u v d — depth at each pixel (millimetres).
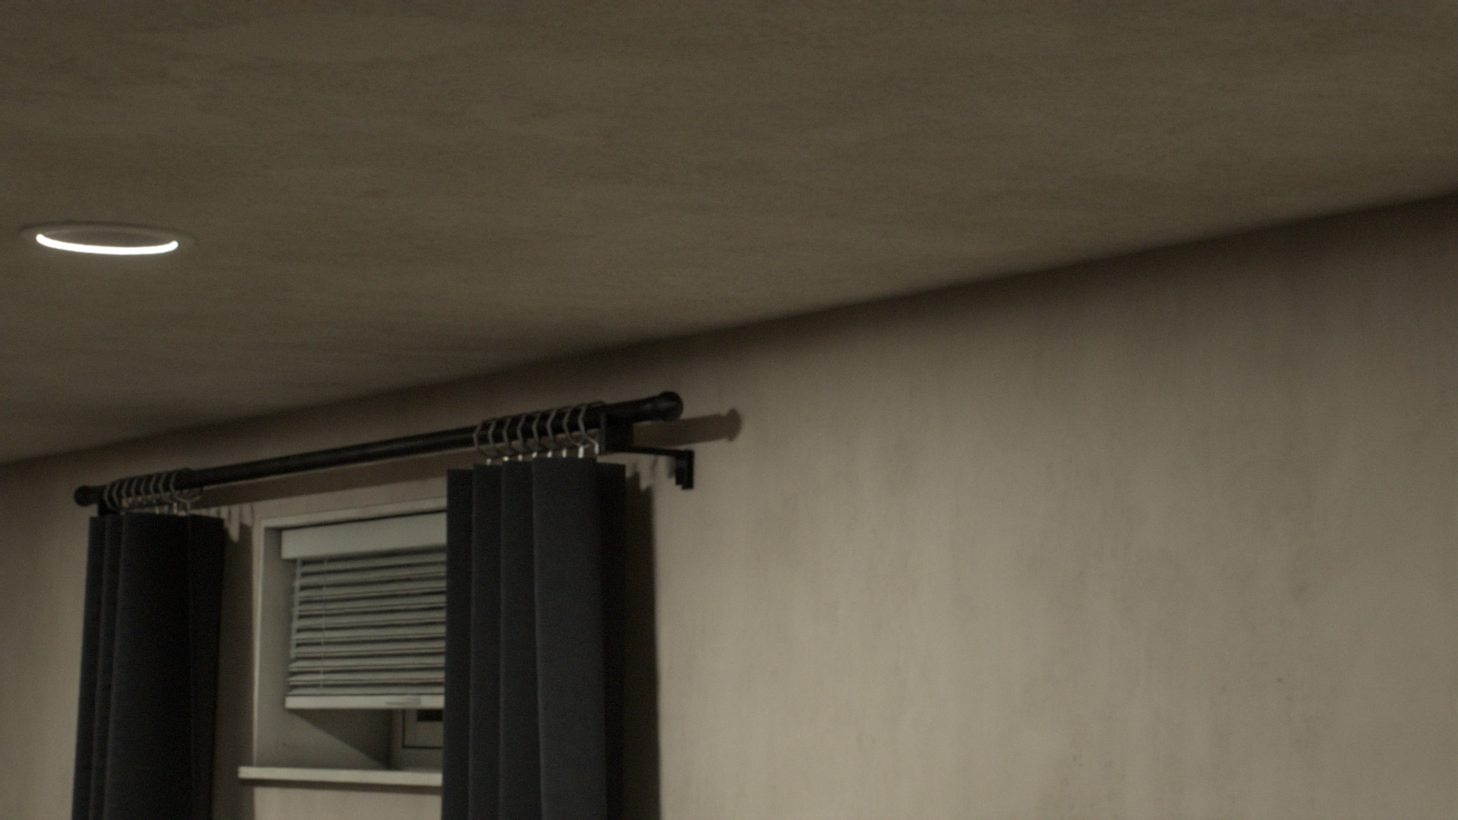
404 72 2222
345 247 2996
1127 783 2879
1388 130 2339
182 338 3687
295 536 4466
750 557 3432
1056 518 2993
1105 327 2953
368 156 2537
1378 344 2649
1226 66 2141
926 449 3176
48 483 5225
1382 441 2637
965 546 3110
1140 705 2872
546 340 3629
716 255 2992
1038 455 3023
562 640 3491
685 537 3546
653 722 3575
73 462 5136
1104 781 2906
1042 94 2244
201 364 3931
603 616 3573
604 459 3708
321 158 2550
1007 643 3042
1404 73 2148
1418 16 1986
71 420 4642
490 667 3616
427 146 2490
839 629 3280
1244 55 2107
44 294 3354
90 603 4612
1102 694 2918
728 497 3477
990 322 3102
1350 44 2067
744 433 3459
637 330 3527
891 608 3206
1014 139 2407
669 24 2058
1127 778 2879
